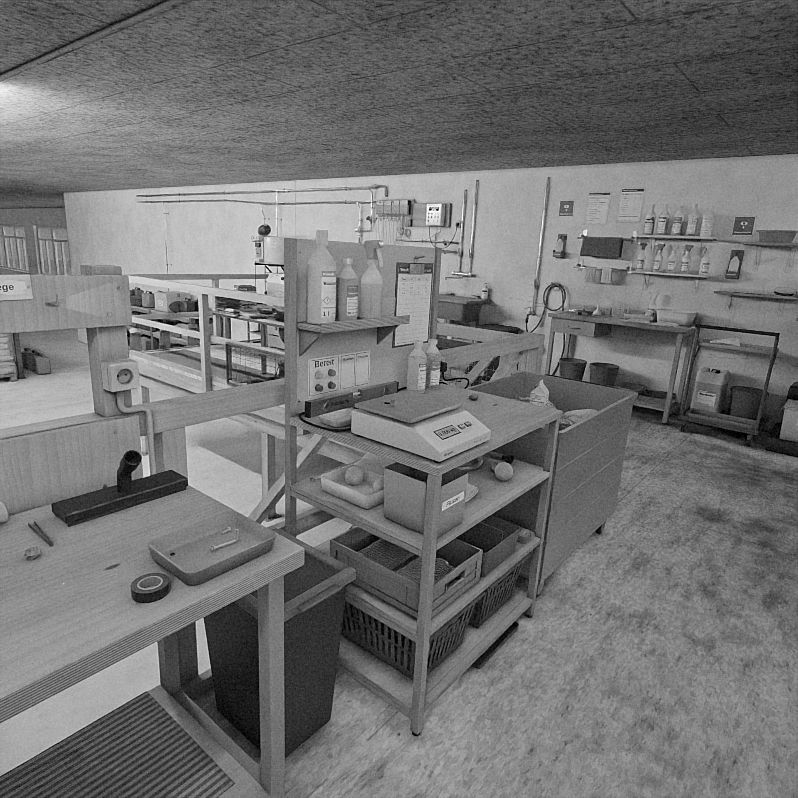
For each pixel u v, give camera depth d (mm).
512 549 1975
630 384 5558
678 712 1786
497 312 6439
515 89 3162
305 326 1678
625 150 4715
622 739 1674
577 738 1669
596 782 1531
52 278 1200
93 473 1359
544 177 5814
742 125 3686
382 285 1992
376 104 3653
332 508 1704
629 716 1760
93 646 831
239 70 3086
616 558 2695
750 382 4954
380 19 2299
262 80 3252
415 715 1626
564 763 1584
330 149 5436
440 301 6309
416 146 5040
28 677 767
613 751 1631
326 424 1702
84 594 950
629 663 1993
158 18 2414
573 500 2333
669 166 5064
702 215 4966
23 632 852
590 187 5537
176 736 1396
